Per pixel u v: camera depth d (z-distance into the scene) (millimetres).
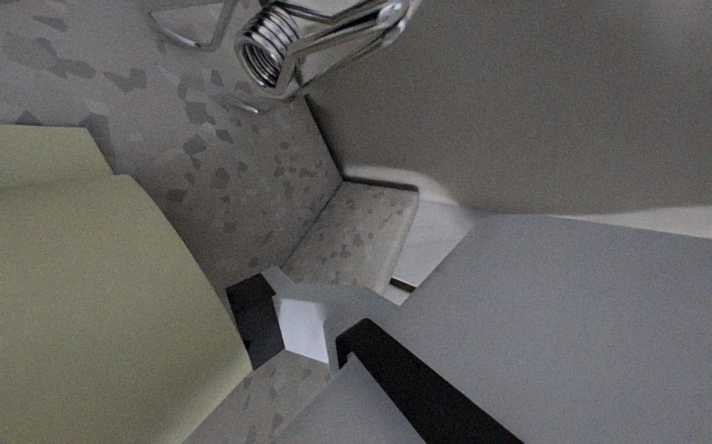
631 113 51
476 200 101
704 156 51
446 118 75
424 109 76
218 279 76
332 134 112
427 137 85
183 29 53
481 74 59
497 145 74
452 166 91
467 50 56
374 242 94
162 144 54
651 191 63
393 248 90
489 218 60
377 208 108
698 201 59
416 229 112
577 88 52
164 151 55
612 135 56
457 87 65
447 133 79
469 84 63
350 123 99
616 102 51
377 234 97
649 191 63
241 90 68
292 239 106
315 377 66
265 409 65
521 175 79
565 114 58
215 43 51
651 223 70
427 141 87
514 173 80
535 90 56
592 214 78
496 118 67
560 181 74
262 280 50
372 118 91
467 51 57
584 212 79
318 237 108
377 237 96
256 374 73
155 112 52
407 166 105
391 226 97
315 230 112
